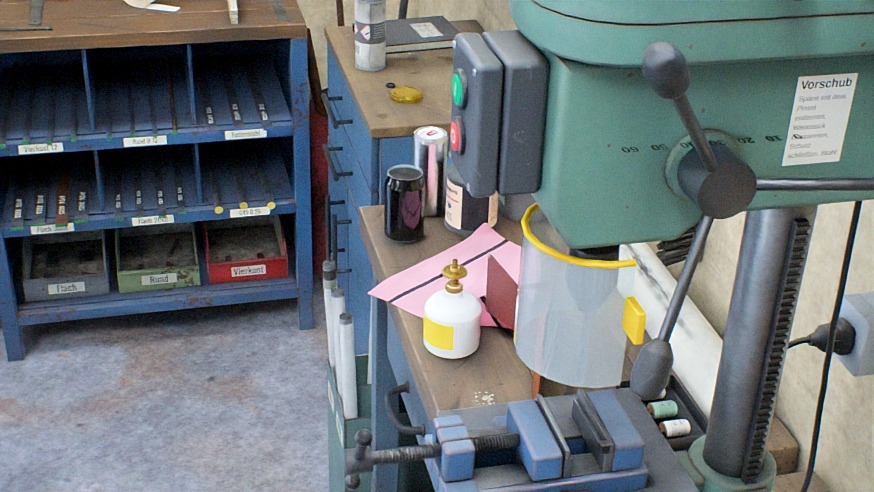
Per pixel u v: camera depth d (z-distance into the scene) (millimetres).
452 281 1641
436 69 2564
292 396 3014
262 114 2997
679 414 1573
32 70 3213
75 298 3119
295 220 3119
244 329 3267
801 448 1537
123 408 2949
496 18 2705
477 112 876
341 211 2793
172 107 3002
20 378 3041
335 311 2282
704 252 1764
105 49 3268
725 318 1716
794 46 855
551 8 837
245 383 3054
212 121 2948
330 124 2840
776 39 849
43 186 3086
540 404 1116
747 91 897
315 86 3312
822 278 1451
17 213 2957
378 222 2005
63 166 3189
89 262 3270
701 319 1689
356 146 2495
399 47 2641
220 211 3006
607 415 1106
